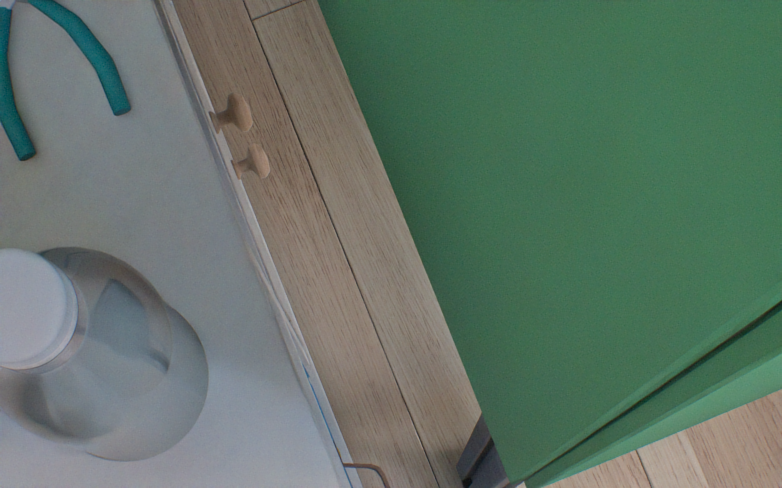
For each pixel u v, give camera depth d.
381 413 1.574
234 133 1.632
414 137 0.561
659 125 0.220
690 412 0.382
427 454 1.566
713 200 0.207
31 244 0.840
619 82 0.233
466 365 0.718
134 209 0.843
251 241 1.216
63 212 0.843
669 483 1.555
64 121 0.853
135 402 0.659
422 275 1.600
